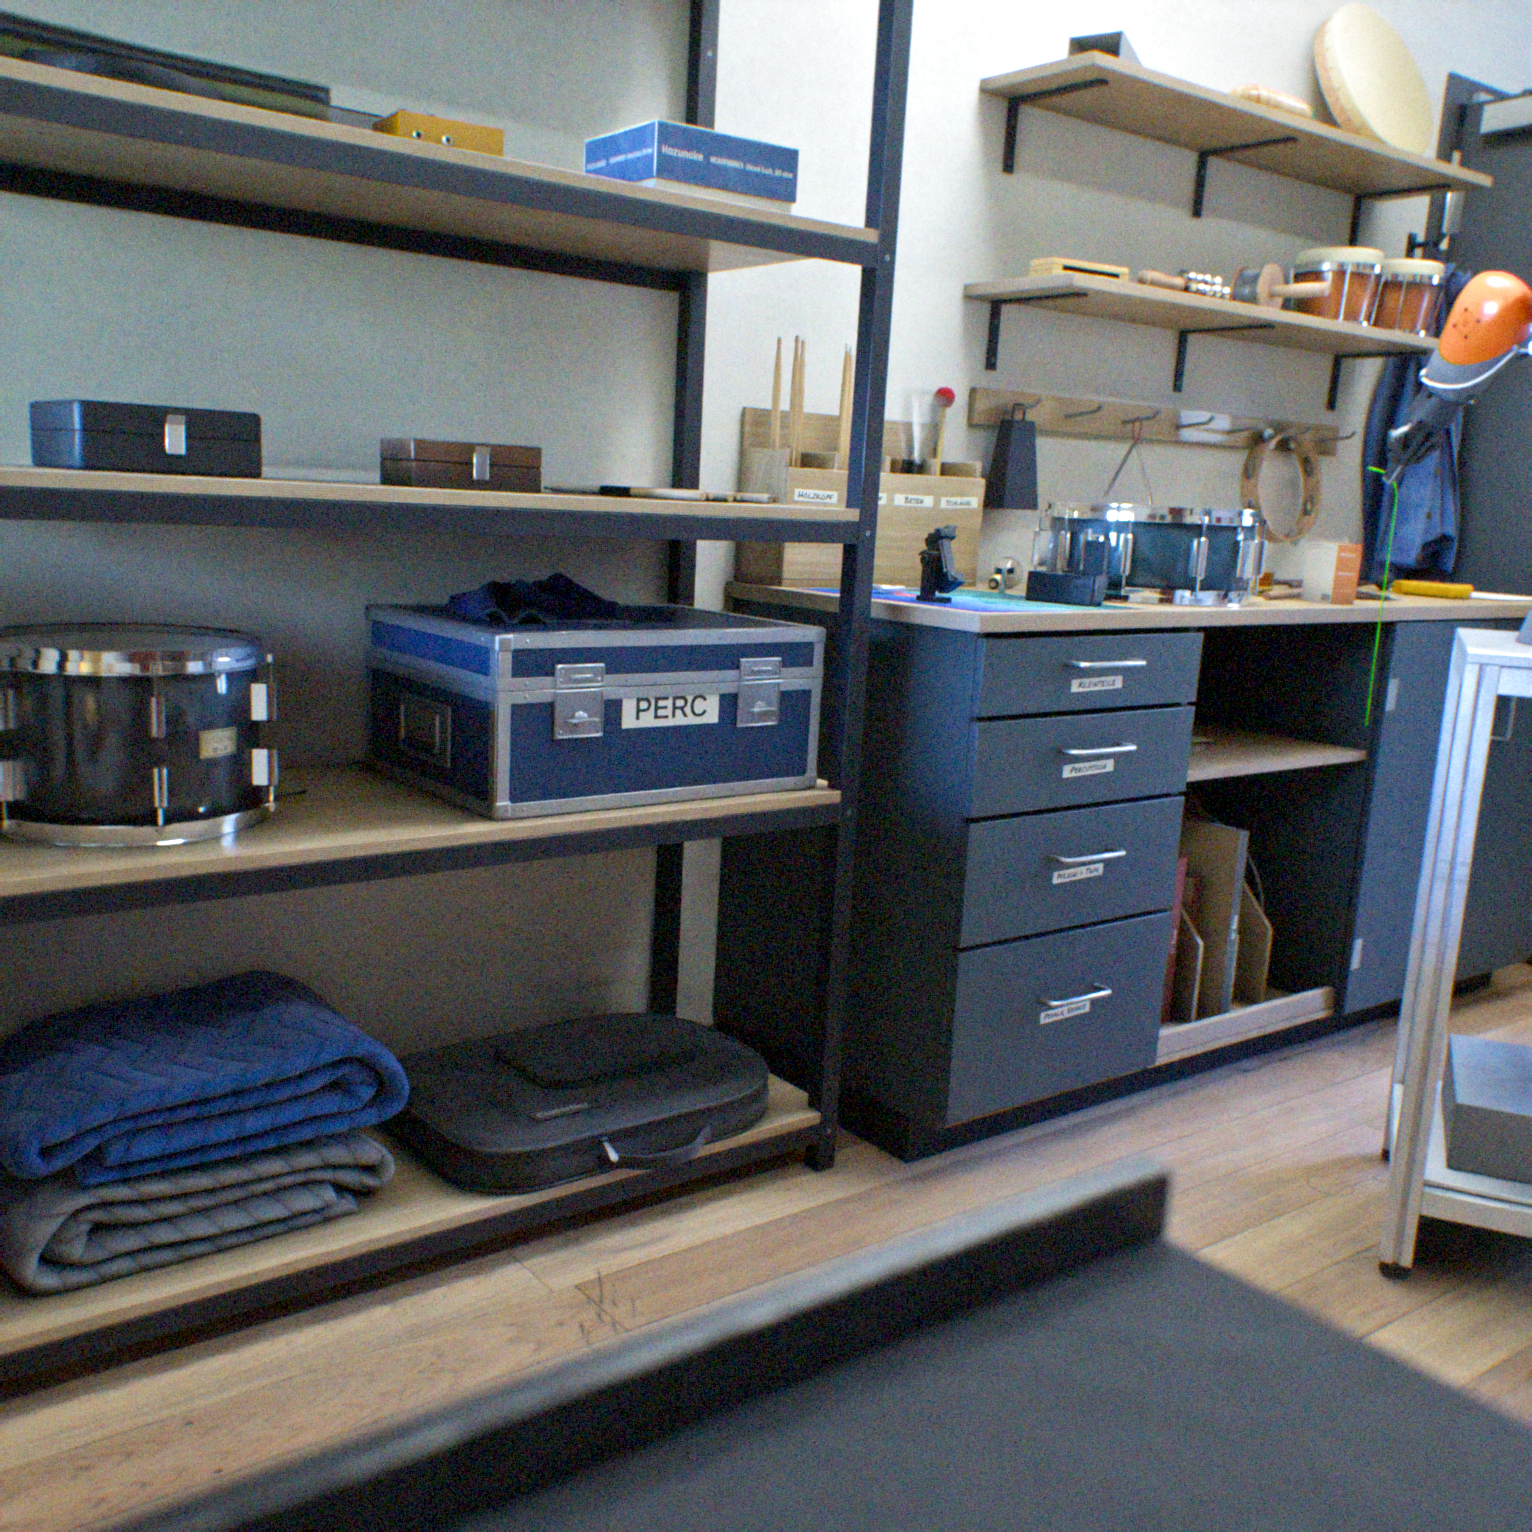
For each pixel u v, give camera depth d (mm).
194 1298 1780
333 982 2344
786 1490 320
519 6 2234
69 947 2094
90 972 2118
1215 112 2863
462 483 1965
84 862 1647
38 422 1774
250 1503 276
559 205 1799
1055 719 2322
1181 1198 2357
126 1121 1779
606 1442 323
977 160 2827
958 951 2303
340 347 2166
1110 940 2510
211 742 1764
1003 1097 2416
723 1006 2793
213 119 1550
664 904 2662
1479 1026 3241
